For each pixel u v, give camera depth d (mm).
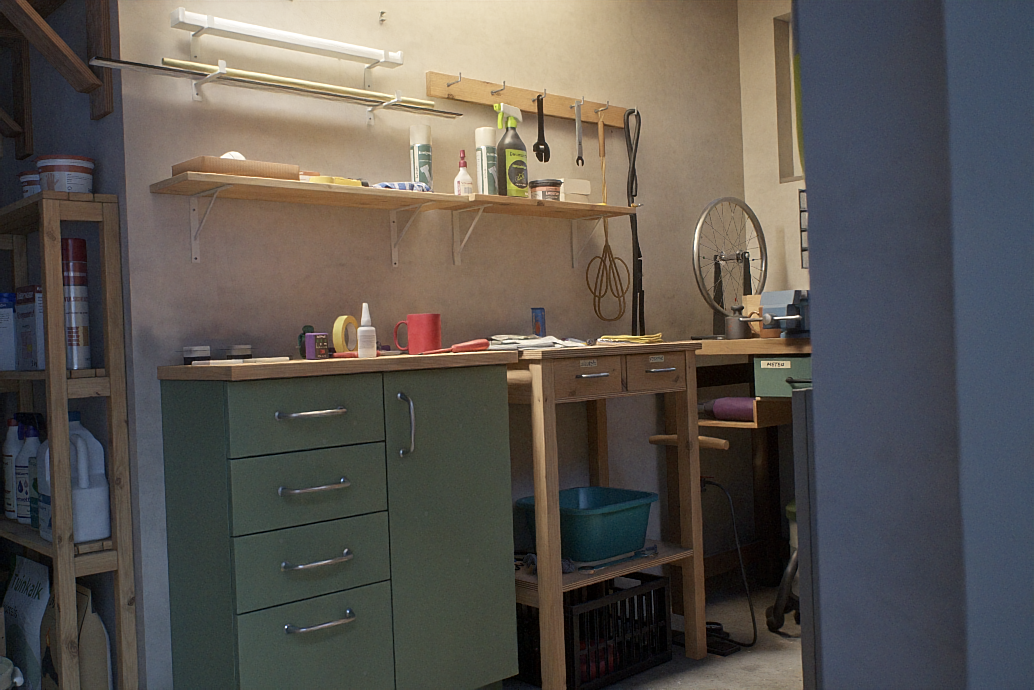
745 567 3645
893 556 527
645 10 3330
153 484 2176
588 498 3032
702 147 3525
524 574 2581
